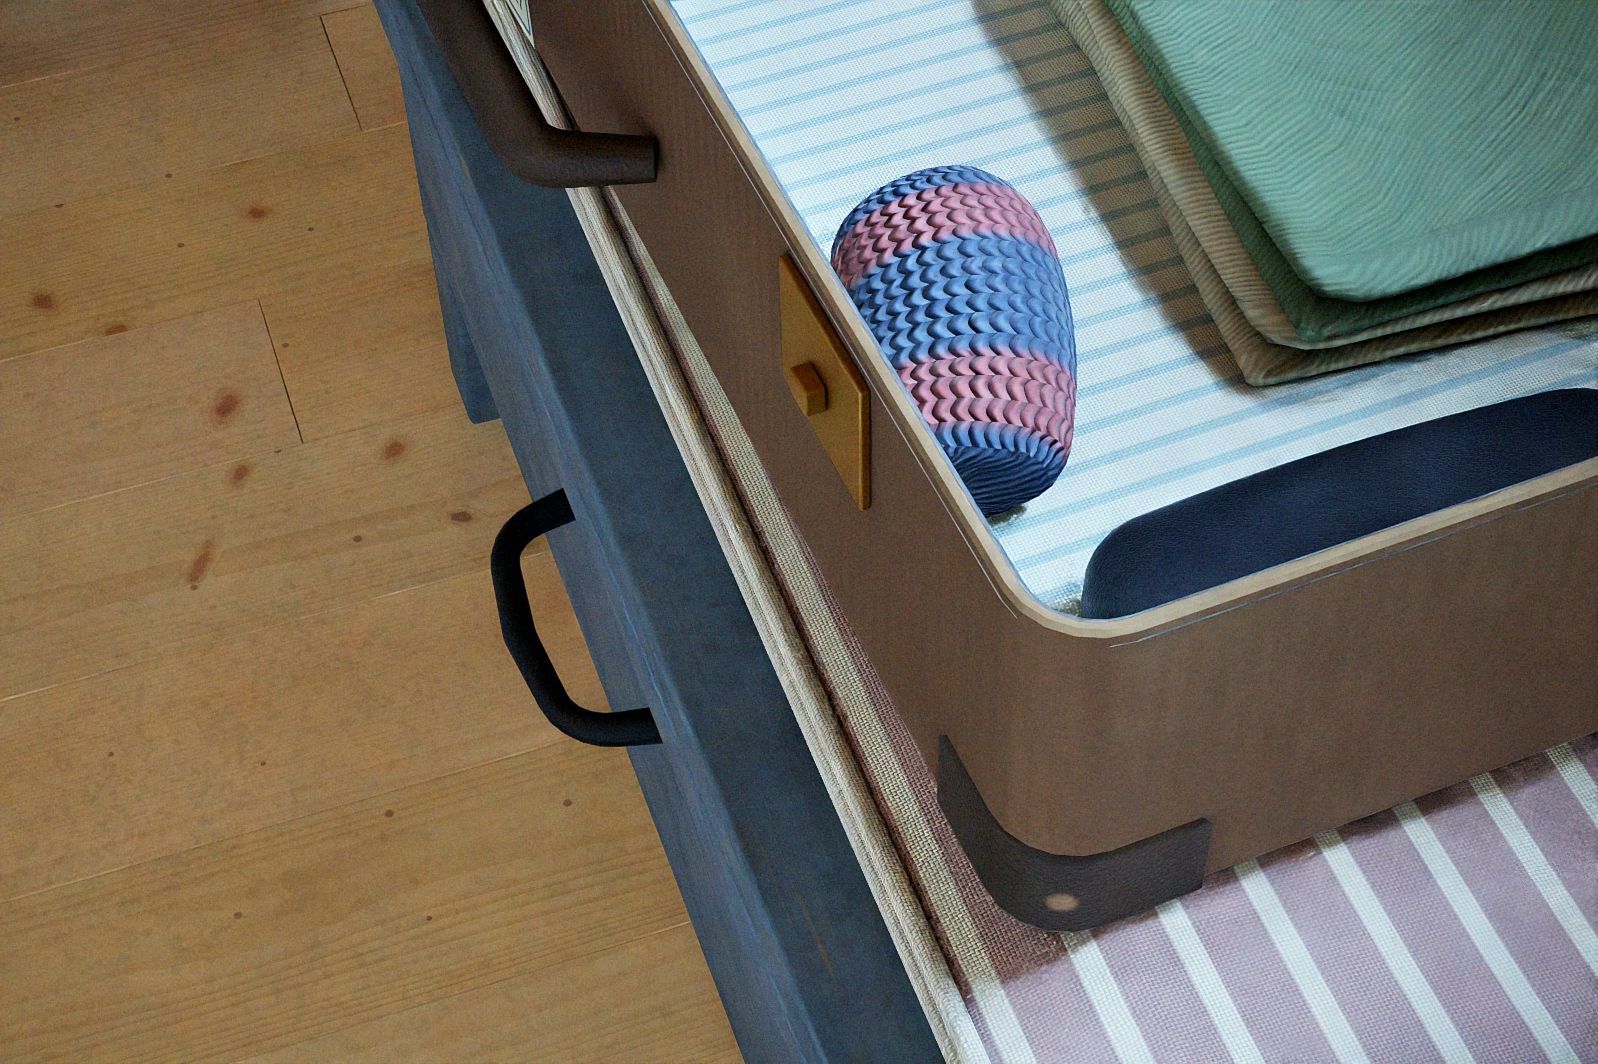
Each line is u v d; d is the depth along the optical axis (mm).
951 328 657
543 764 1245
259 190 1517
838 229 703
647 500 756
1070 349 665
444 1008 1159
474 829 1221
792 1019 659
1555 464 628
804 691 667
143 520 1351
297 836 1220
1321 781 589
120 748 1256
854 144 770
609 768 1242
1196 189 724
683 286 709
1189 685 538
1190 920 603
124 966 1176
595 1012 1156
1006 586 523
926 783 643
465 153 857
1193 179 727
